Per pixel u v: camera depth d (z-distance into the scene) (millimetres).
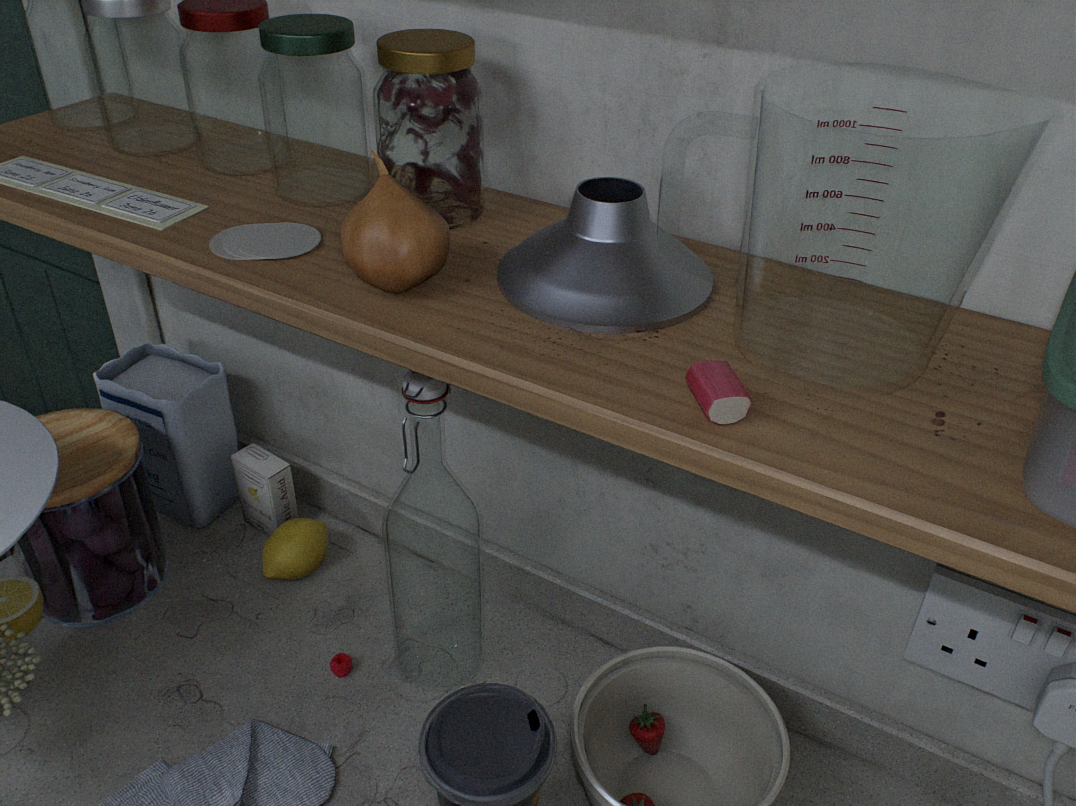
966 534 403
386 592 938
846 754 795
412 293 574
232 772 752
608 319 537
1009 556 395
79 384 1225
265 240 623
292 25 632
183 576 951
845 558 715
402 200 545
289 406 1002
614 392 489
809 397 488
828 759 790
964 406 484
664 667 773
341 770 773
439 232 548
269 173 731
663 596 841
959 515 414
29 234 1112
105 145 776
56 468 683
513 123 681
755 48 566
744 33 565
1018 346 535
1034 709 630
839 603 739
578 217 555
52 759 777
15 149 764
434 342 527
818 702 783
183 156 758
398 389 894
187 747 789
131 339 1068
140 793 749
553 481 843
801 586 751
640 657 769
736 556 773
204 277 595
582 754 687
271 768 764
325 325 556
